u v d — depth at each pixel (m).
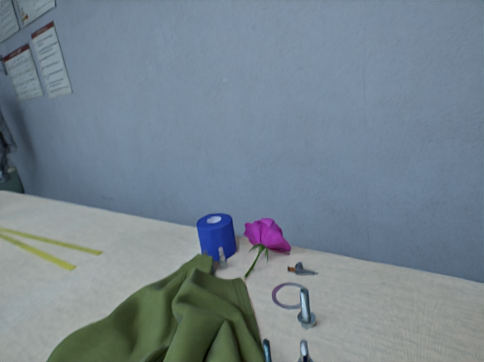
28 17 1.473
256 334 0.334
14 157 2.175
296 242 0.943
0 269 0.593
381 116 0.696
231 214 1.072
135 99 1.192
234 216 1.066
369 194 0.766
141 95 1.164
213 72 0.934
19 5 1.489
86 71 1.330
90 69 1.308
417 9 0.601
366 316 0.346
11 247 0.700
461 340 0.298
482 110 0.589
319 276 0.433
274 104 0.846
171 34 0.987
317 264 0.463
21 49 1.614
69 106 1.506
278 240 0.469
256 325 0.346
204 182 1.104
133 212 1.452
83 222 0.811
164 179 1.236
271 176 0.924
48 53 1.464
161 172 1.233
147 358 0.293
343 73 0.716
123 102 1.242
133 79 1.163
